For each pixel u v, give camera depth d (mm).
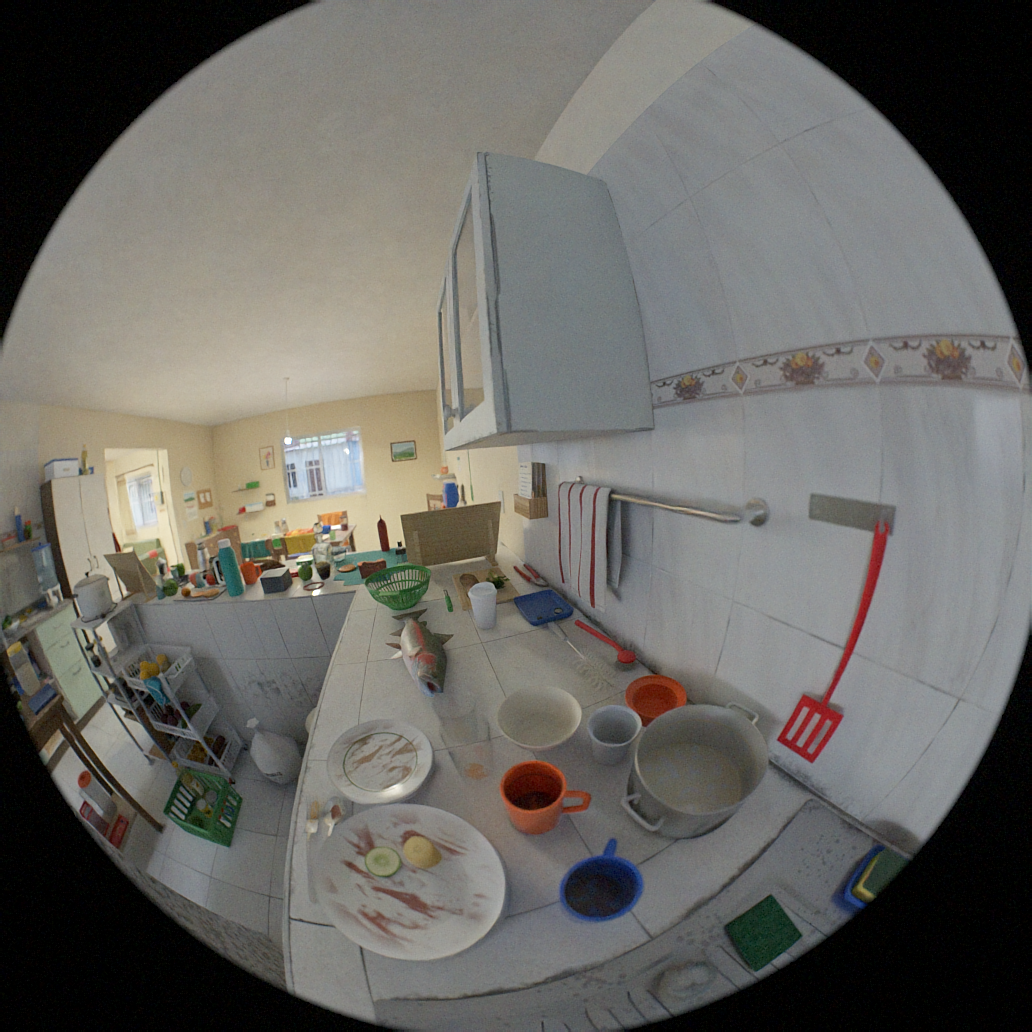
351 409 4136
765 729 273
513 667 640
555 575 1026
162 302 616
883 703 105
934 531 85
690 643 458
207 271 661
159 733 506
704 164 205
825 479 225
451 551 1336
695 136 178
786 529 284
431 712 501
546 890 154
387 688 565
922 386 81
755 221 196
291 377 2562
